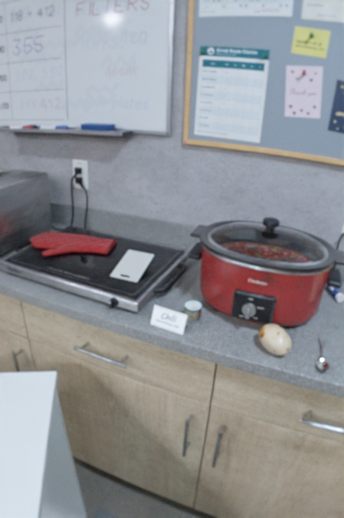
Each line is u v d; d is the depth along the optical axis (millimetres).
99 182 1365
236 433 930
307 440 843
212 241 898
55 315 1020
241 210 1189
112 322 906
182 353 856
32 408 816
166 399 980
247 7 901
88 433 1236
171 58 1047
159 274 1040
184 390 936
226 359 810
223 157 1138
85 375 1084
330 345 837
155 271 1055
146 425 1071
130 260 1066
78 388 1132
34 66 1246
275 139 1038
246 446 938
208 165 1169
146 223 1335
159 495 1337
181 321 866
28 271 1040
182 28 1007
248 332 881
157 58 1067
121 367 998
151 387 983
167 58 1055
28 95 1311
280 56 929
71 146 1347
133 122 1194
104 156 1309
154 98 1129
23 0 1145
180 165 1208
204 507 1163
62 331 1038
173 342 852
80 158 1354
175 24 1009
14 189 1170
